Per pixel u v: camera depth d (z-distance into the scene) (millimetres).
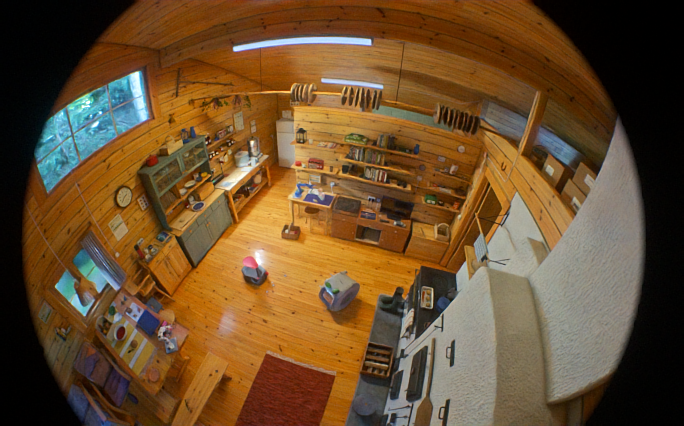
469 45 1199
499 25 814
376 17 1281
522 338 850
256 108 4760
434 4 924
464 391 928
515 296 1047
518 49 986
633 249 280
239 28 1529
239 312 3177
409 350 2319
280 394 2376
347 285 3046
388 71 2874
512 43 954
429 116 4501
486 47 1139
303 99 2457
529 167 1541
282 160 6196
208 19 1297
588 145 1750
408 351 2342
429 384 1395
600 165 1977
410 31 1302
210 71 2908
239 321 3071
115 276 2192
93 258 1750
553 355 673
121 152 1950
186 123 2968
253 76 3851
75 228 1463
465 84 2420
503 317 954
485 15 783
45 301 915
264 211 4904
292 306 3336
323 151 3686
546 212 1261
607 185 463
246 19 1443
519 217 1691
